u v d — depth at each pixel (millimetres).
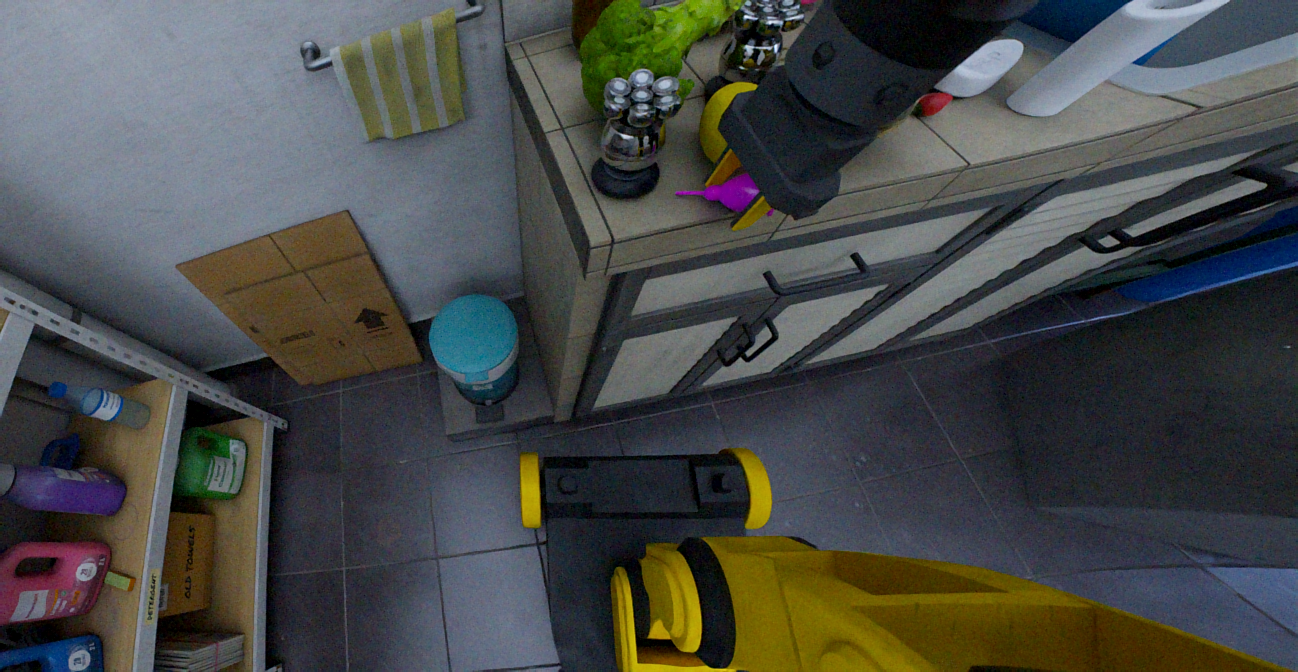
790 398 1028
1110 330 713
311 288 1013
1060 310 928
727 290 529
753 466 823
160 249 869
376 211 870
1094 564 717
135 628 677
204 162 694
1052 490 748
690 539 439
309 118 654
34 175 643
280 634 1076
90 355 975
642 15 322
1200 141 336
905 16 162
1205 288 835
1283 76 296
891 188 350
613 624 724
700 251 418
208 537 1088
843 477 918
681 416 1080
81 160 639
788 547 372
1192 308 631
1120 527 720
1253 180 428
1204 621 661
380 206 859
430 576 1058
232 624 993
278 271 966
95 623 698
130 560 739
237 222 838
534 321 1100
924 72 176
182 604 939
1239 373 582
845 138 231
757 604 311
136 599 701
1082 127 315
